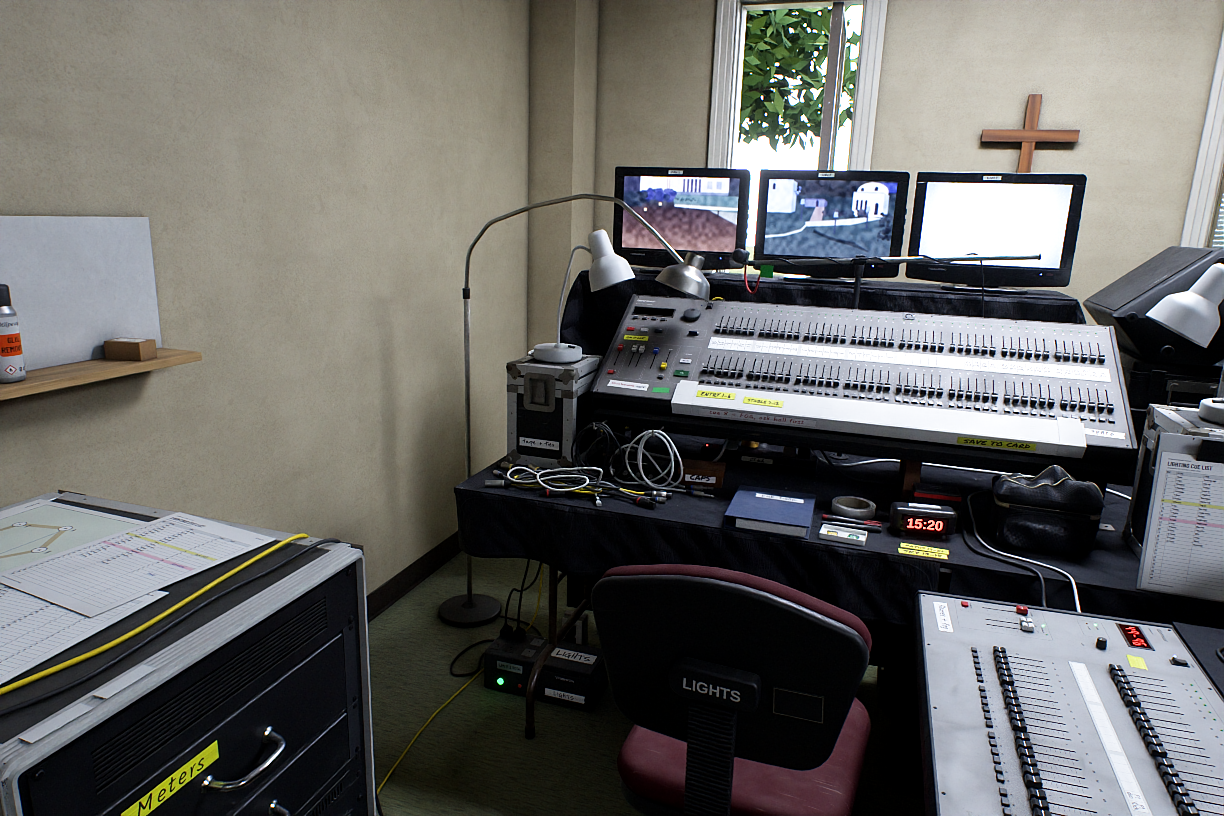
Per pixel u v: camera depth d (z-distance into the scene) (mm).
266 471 2279
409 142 2776
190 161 1920
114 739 823
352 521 2696
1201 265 2121
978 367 2024
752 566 1837
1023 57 3250
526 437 2240
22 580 1045
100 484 1784
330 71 2355
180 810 913
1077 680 1284
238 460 2172
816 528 1873
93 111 1676
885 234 2446
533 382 2211
